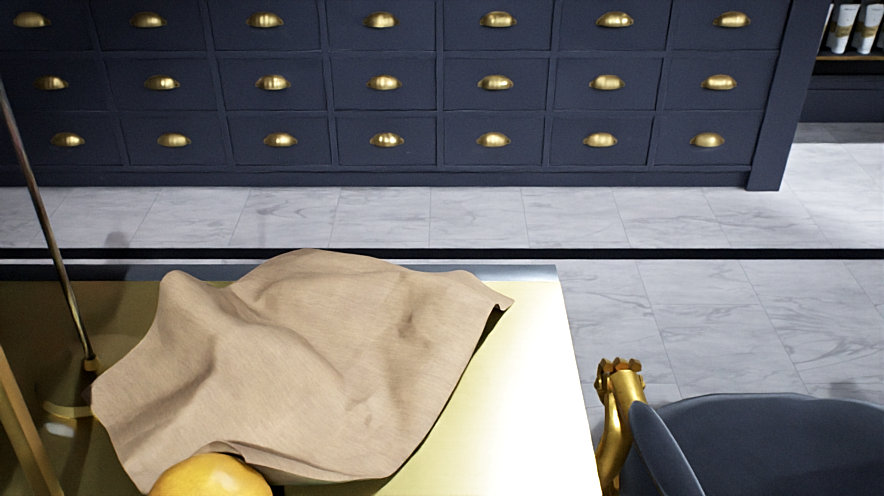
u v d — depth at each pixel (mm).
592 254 2542
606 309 2310
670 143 2772
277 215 2741
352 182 2893
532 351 588
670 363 2119
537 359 581
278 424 515
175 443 485
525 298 641
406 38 2561
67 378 550
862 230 2655
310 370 539
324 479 450
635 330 2232
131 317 622
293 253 697
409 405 530
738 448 1234
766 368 2102
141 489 469
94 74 2635
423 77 2637
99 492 483
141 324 615
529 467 498
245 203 2808
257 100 2686
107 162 2823
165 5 2504
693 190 2877
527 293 646
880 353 2150
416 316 587
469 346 563
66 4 2503
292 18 2526
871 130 3281
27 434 418
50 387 544
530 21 2528
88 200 2827
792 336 2209
